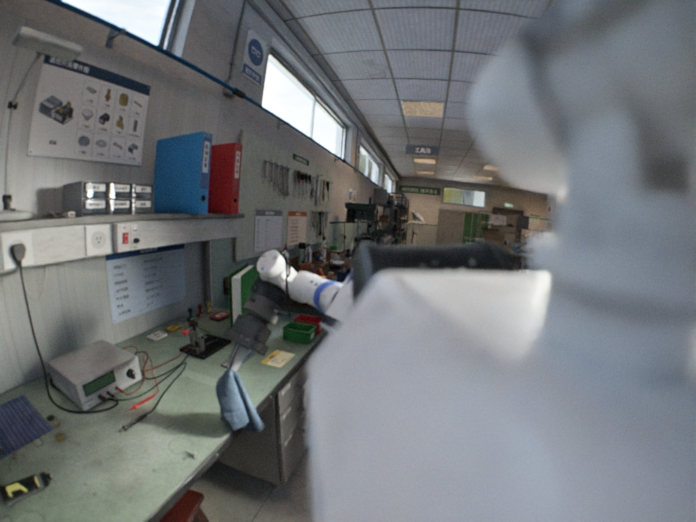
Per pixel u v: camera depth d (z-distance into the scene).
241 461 1.091
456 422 0.055
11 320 0.532
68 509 0.284
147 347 0.983
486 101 0.092
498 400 0.052
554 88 0.062
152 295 1.159
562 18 0.057
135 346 0.971
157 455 0.505
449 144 5.163
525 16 1.349
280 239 2.295
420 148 4.468
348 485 0.060
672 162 0.051
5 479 0.253
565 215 0.064
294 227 2.521
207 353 0.988
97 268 0.870
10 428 0.377
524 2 1.215
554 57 0.058
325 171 3.094
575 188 0.067
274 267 0.668
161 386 0.765
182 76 1.091
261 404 0.782
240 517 1.000
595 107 0.052
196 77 1.178
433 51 2.095
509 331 0.079
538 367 0.057
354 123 4.041
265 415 0.996
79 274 0.793
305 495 1.189
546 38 0.061
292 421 1.102
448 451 0.051
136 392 0.705
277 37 1.765
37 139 0.545
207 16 1.096
